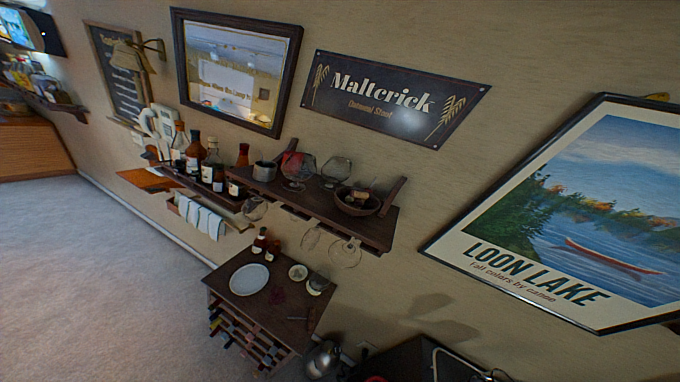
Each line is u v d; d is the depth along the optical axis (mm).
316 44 459
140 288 1169
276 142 644
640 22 263
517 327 538
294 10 449
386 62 412
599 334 439
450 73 373
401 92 420
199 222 1021
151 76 792
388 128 464
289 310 680
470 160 420
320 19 433
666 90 277
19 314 933
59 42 995
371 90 445
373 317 815
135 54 626
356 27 409
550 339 511
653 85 280
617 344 444
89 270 1188
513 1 304
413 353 678
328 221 391
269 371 895
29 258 1164
